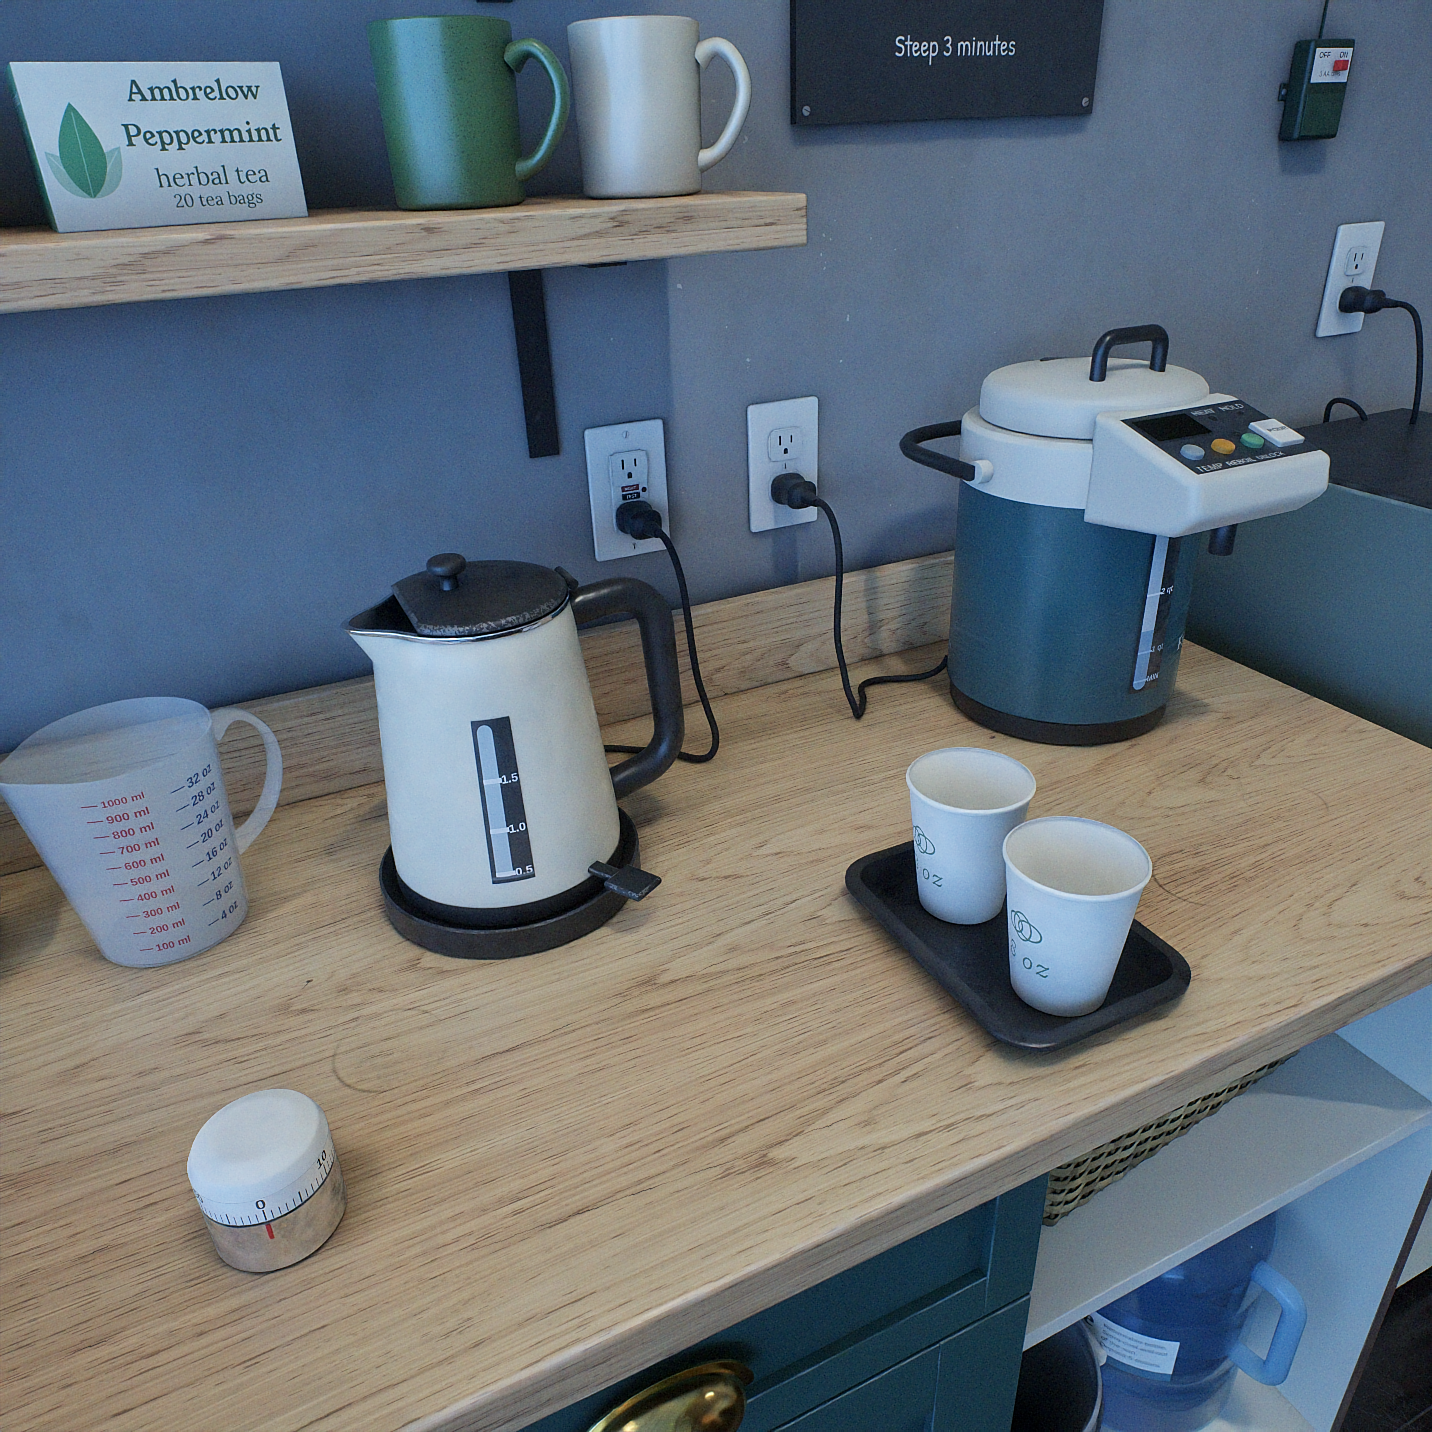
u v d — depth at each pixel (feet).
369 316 2.573
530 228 1.968
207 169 1.953
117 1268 1.678
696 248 2.114
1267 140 3.509
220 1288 1.642
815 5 2.695
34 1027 2.160
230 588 2.687
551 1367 1.522
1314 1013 2.089
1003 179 3.153
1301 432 3.778
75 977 2.289
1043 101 3.071
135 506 2.522
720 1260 1.651
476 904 2.269
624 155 2.185
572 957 2.284
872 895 2.326
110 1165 1.853
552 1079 1.986
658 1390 1.781
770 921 2.365
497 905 2.270
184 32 2.210
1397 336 4.157
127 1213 1.766
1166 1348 3.516
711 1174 1.789
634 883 2.282
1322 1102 3.098
